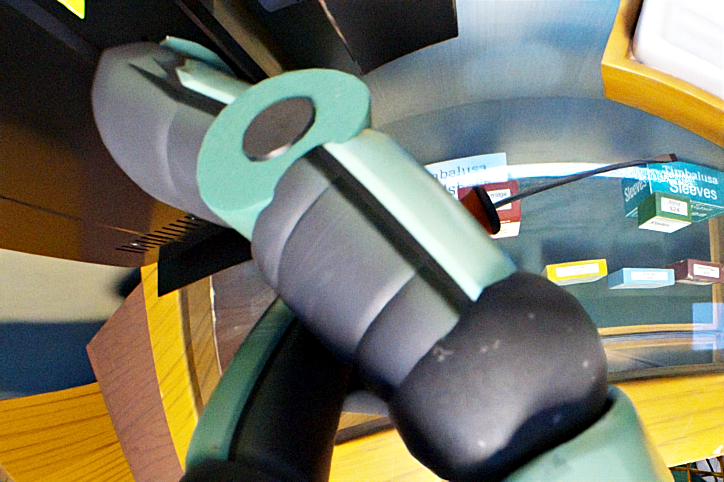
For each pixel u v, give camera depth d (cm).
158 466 11.8
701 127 6.7
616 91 5.4
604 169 7.2
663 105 5.8
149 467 10.7
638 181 42.1
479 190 6.3
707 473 63.4
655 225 31.1
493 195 22.0
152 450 10.6
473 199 6.4
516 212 23.5
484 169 32.6
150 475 11.1
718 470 142.3
